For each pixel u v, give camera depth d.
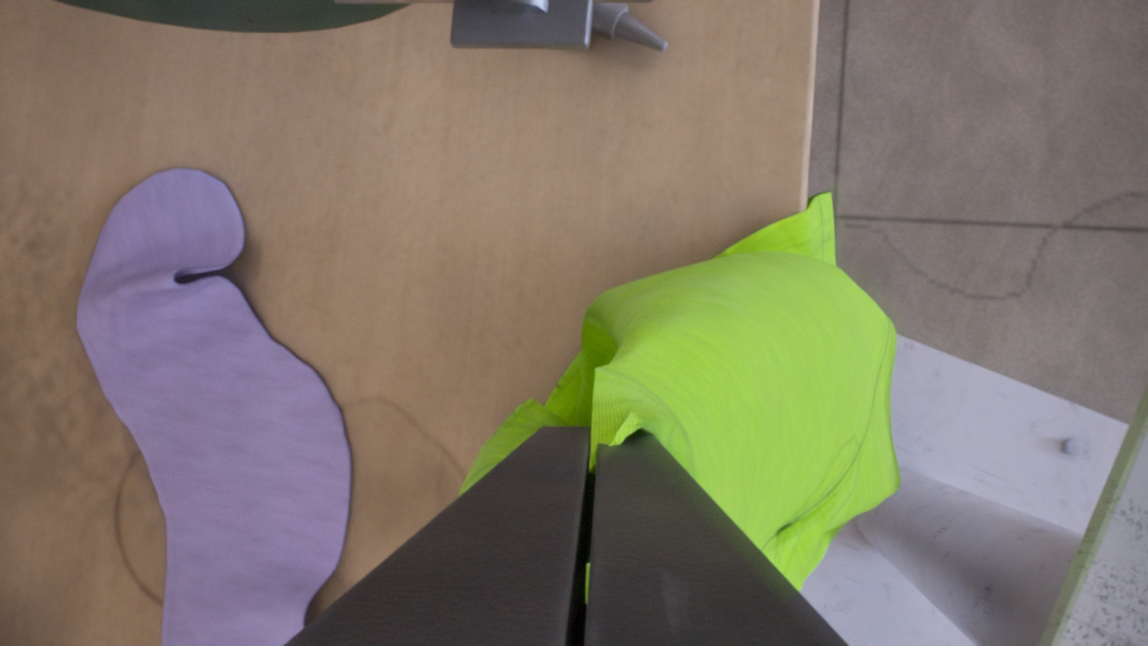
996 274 1.037
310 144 0.338
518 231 0.319
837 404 0.218
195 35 0.352
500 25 0.209
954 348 1.038
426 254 0.325
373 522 0.319
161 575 0.333
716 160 0.308
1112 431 0.987
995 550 0.539
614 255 0.311
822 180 1.085
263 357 0.330
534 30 0.208
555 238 0.316
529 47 0.210
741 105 0.308
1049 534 0.519
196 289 0.329
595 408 0.105
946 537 0.634
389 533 0.318
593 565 0.058
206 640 0.317
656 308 0.151
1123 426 0.985
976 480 1.009
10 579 0.345
